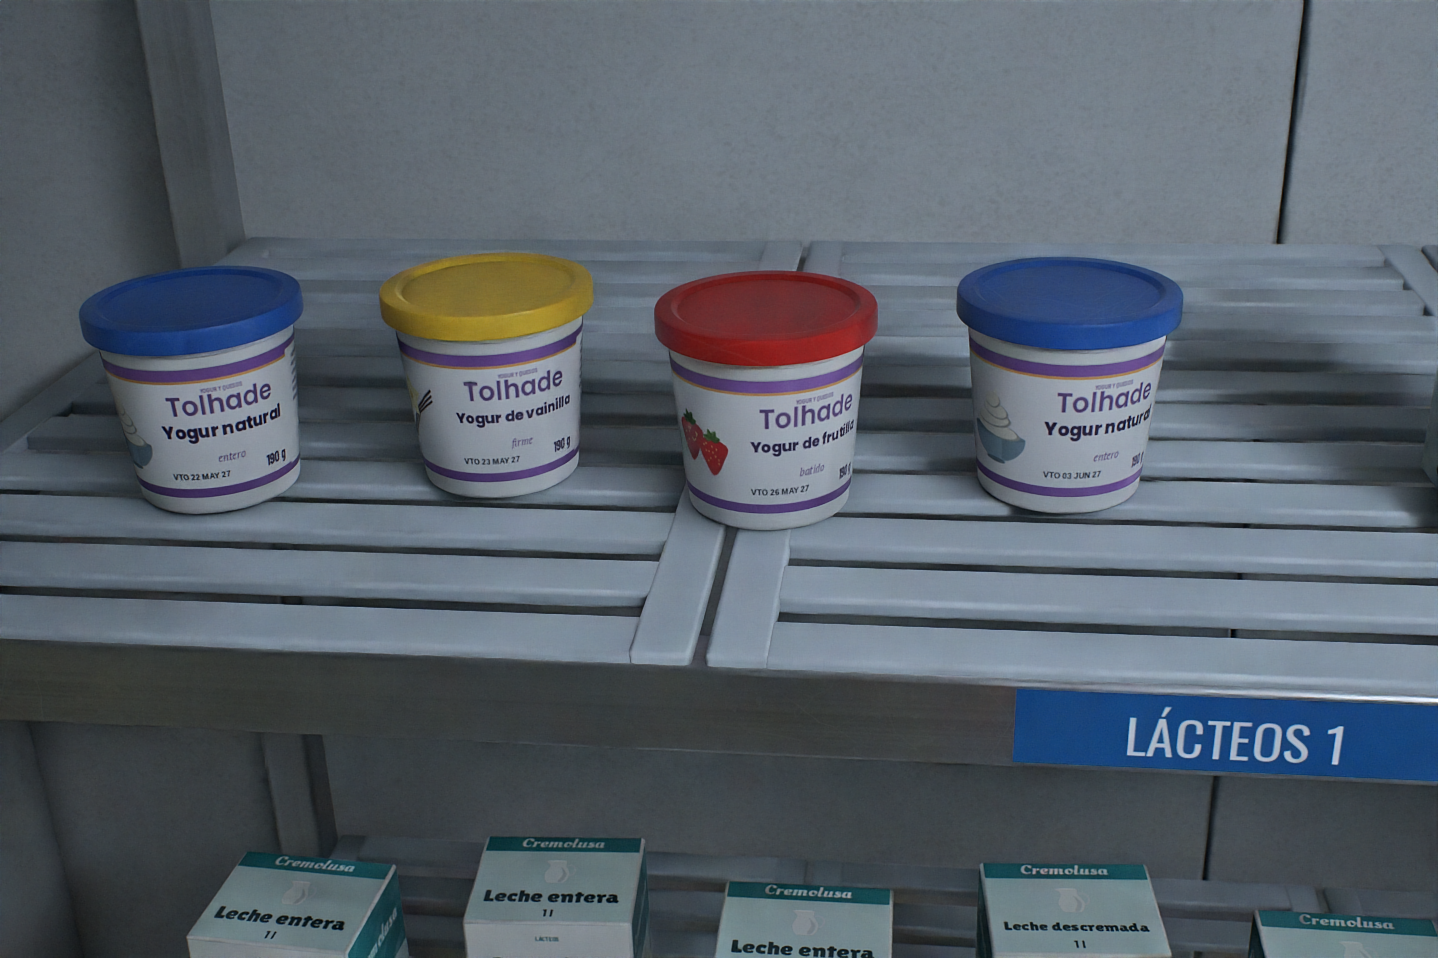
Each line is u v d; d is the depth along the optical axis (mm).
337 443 659
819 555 565
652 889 1051
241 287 607
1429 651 488
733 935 702
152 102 885
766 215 941
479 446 592
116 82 956
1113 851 1093
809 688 496
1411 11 853
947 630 508
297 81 942
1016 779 1079
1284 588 526
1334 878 1081
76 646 524
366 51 930
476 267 621
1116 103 891
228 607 535
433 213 965
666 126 926
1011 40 884
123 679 526
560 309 576
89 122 968
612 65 916
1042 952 687
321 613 530
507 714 514
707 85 914
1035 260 603
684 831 1130
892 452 634
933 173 919
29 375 1044
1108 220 918
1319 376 693
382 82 936
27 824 1161
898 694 493
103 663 525
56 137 975
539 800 1134
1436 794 1045
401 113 942
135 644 522
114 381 582
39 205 994
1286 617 511
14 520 602
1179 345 732
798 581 540
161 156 898
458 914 1186
